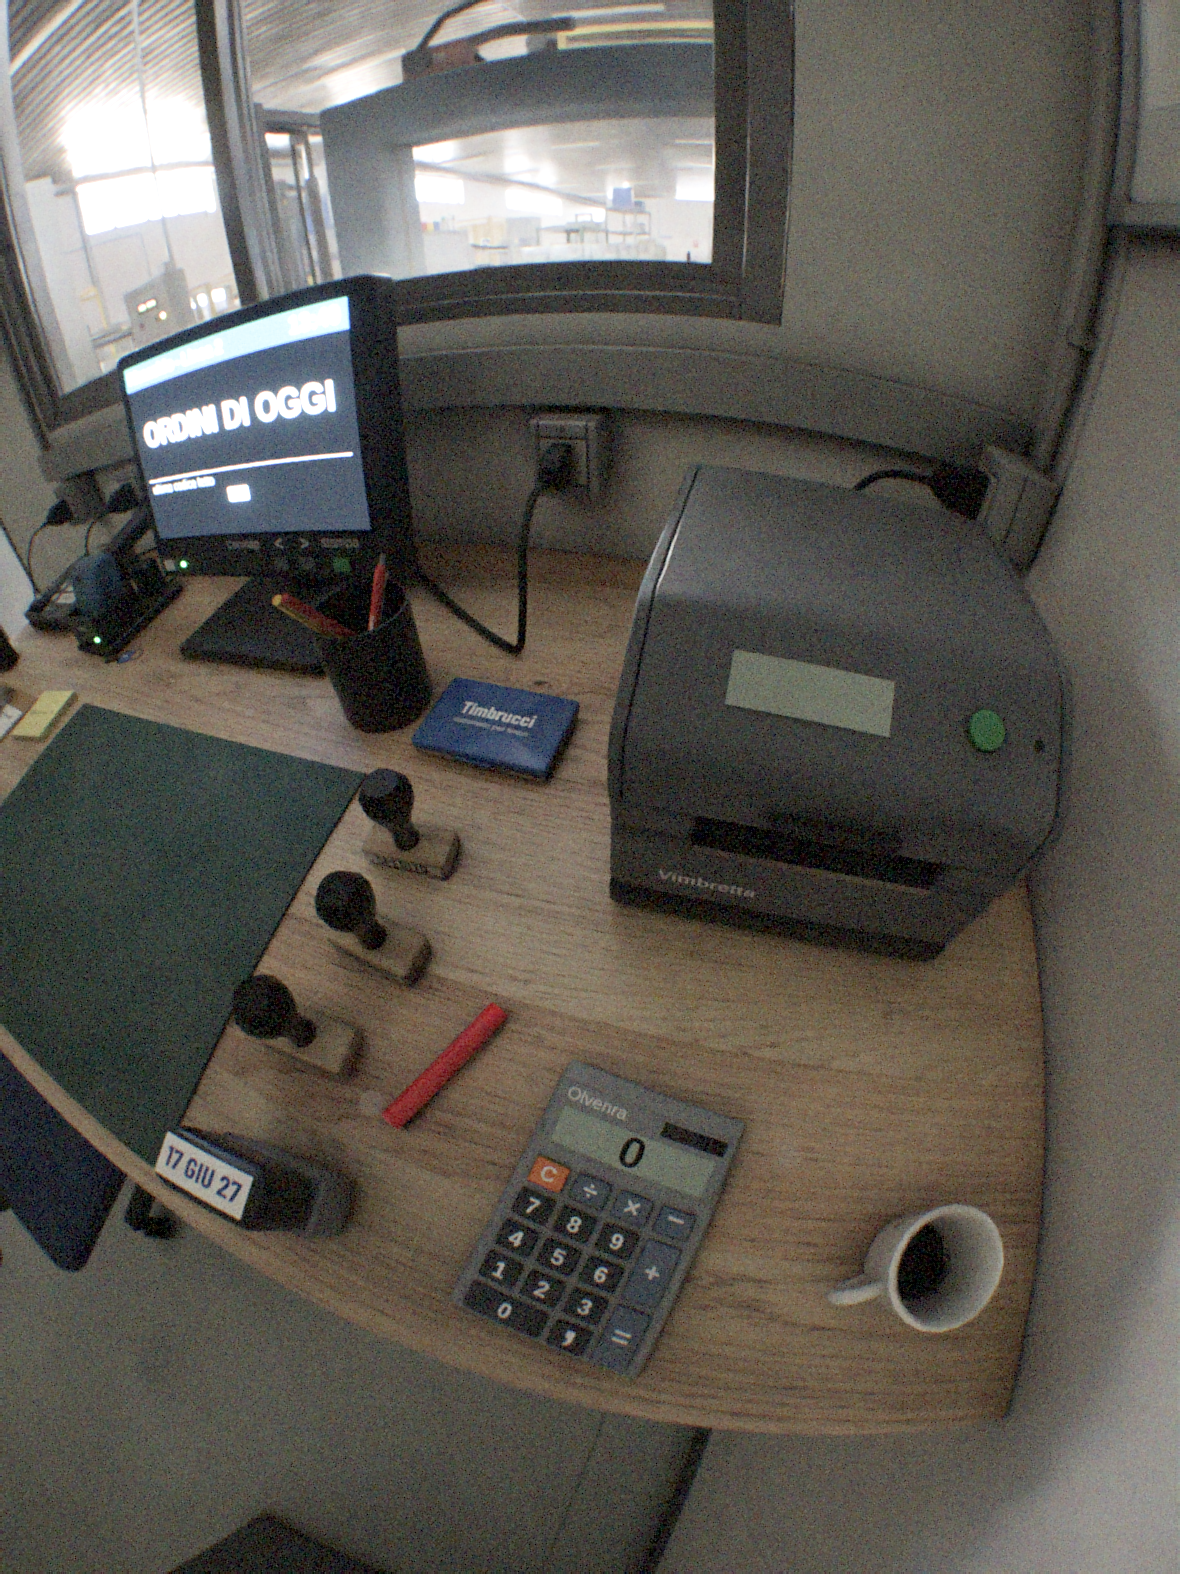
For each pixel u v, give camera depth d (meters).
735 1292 0.204
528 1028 0.304
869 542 0.274
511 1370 0.181
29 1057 0.264
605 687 0.481
